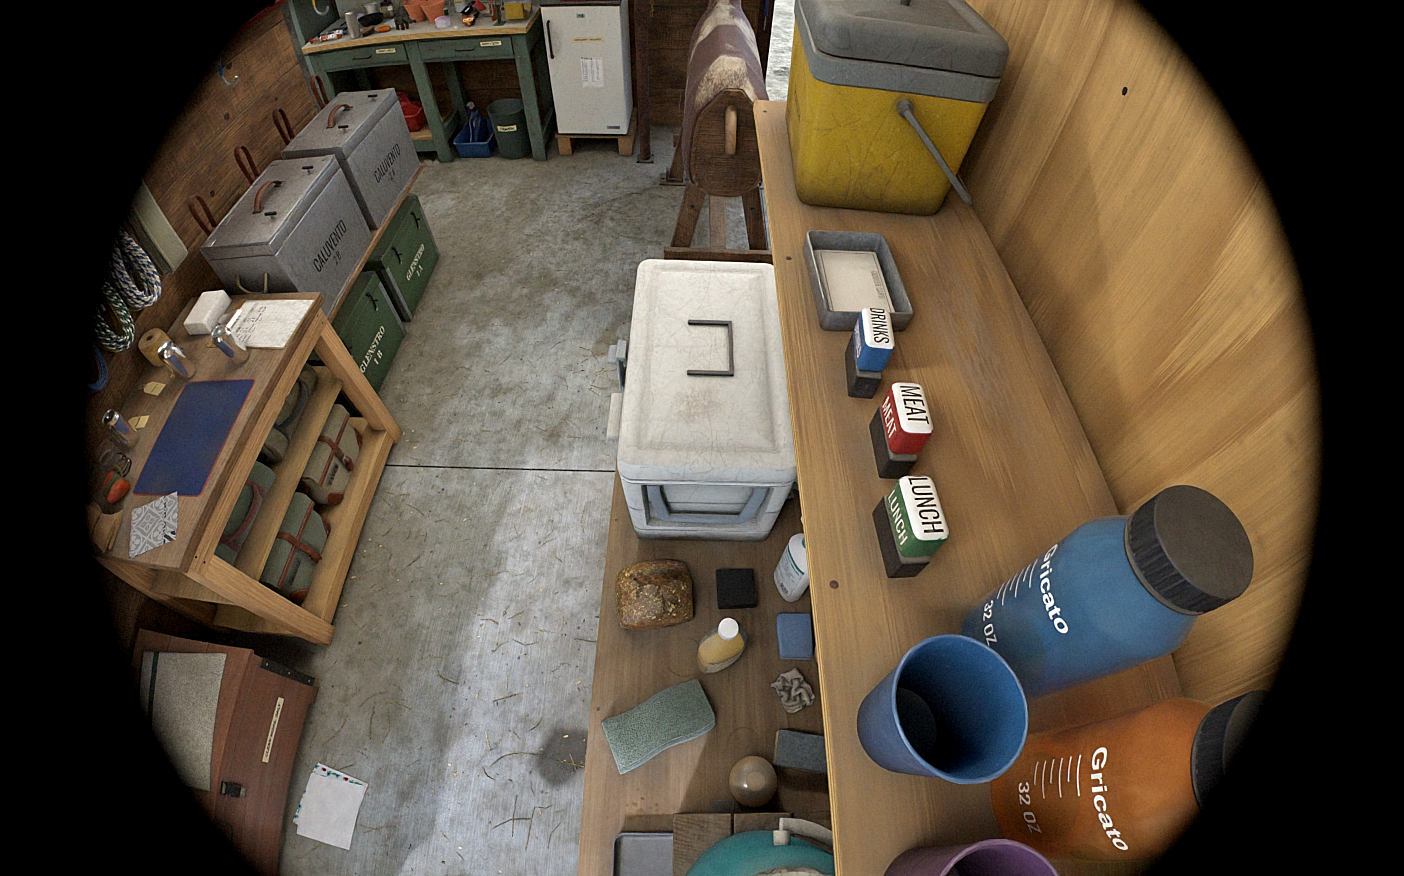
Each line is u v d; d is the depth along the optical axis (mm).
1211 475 390
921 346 592
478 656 1844
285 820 1486
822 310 587
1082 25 507
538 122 3463
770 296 1226
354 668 1789
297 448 1776
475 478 2245
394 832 1513
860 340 508
